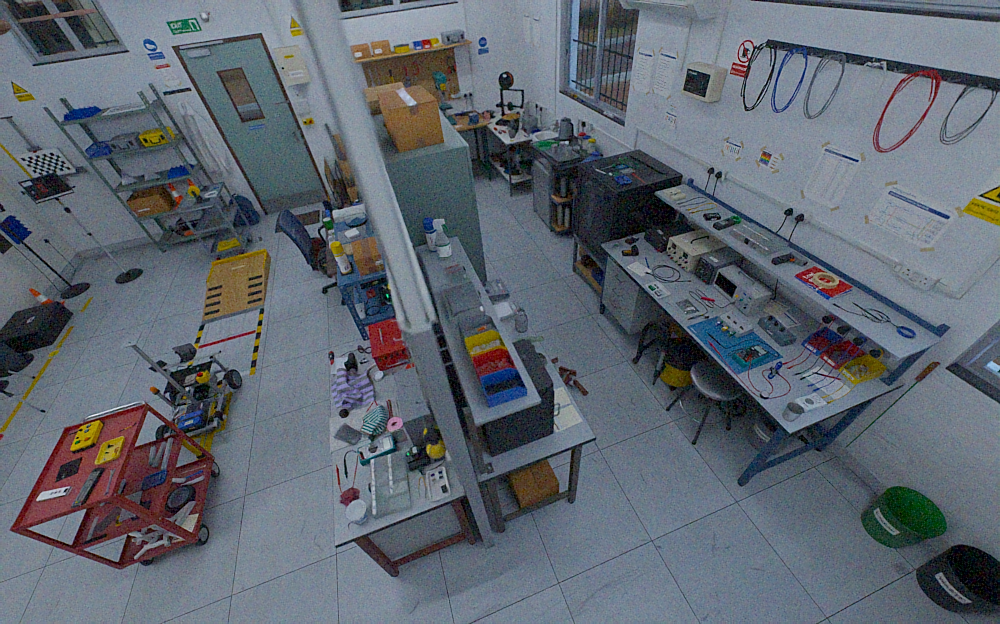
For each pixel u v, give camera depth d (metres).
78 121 4.119
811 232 2.288
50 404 3.450
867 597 2.016
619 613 2.057
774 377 2.137
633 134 3.568
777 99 2.253
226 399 3.306
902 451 2.161
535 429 1.809
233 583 2.315
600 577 2.178
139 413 2.265
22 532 1.837
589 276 3.867
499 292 2.639
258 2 4.296
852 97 1.909
